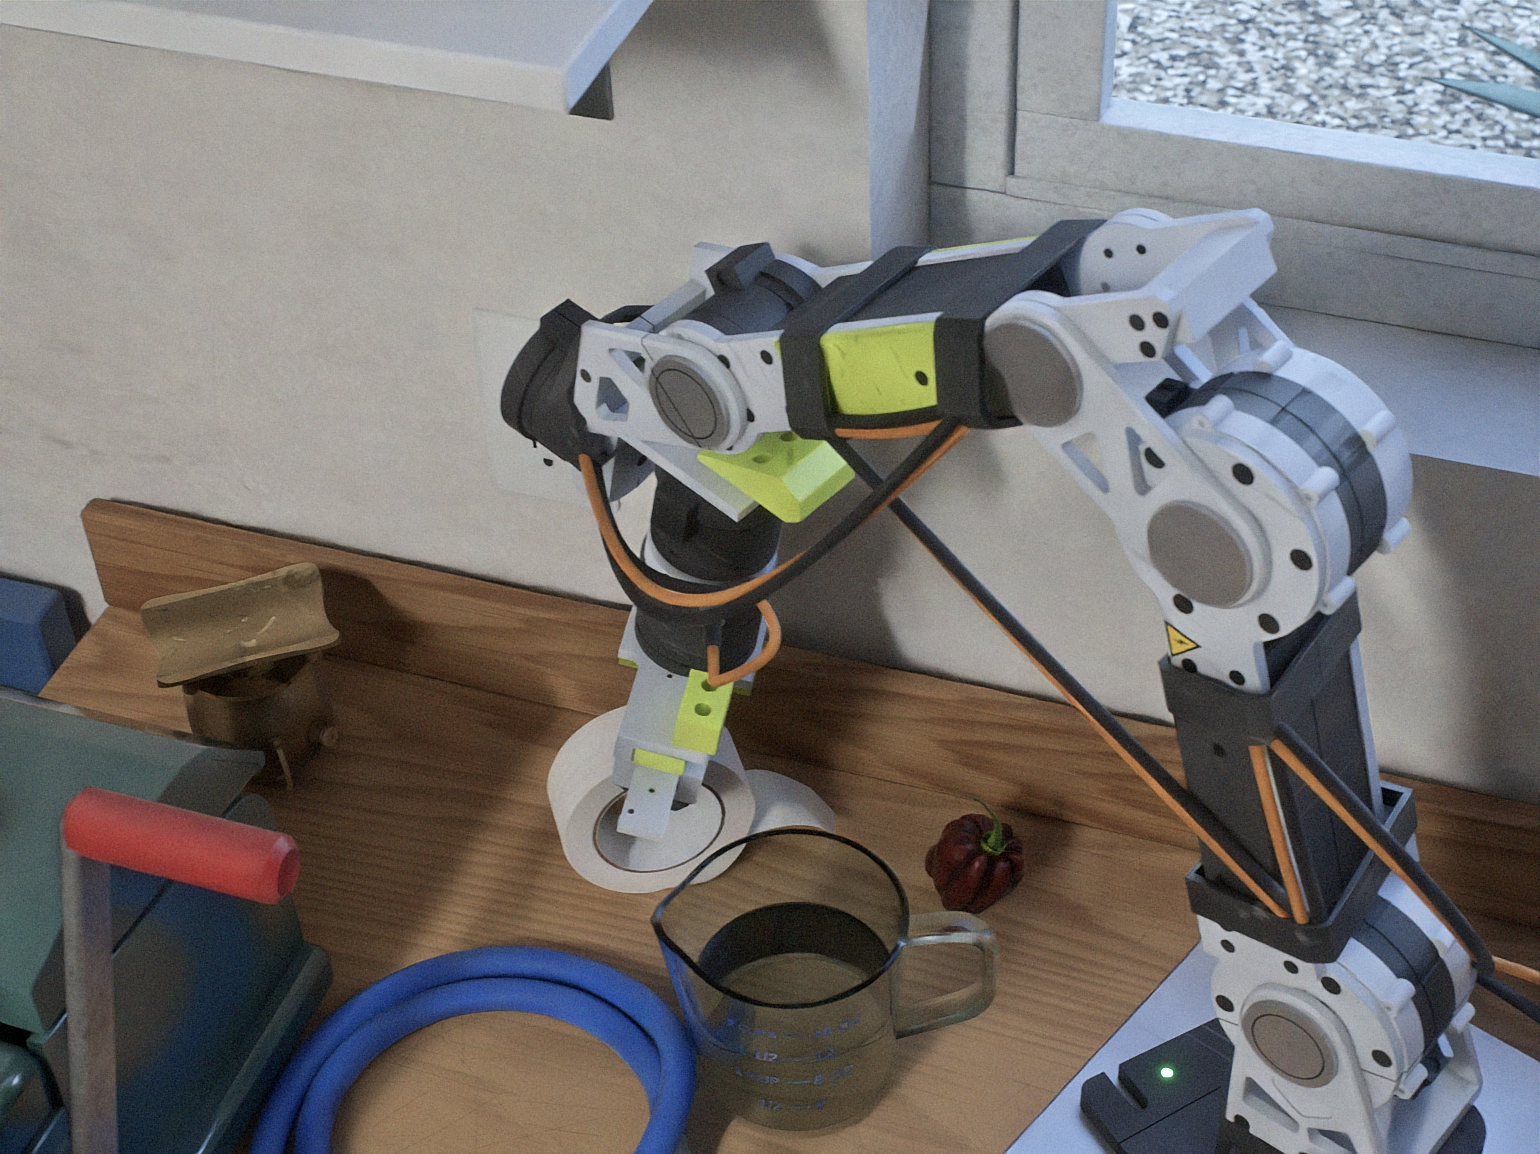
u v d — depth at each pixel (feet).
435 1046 3.951
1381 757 4.040
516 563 4.430
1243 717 2.919
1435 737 3.973
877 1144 3.782
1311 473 2.761
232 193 4.081
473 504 4.369
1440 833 3.963
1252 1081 3.422
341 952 4.099
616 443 3.542
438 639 4.477
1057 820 4.247
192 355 4.362
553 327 3.596
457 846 4.259
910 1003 3.975
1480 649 3.827
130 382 4.461
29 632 4.797
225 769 3.603
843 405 3.120
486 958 4.011
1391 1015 3.135
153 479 4.613
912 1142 3.782
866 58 3.510
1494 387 3.738
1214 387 2.869
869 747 4.280
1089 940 4.054
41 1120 3.306
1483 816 3.913
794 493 3.399
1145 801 4.140
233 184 4.068
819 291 3.283
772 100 3.609
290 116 3.933
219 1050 3.764
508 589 4.385
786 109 3.611
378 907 4.166
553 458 4.200
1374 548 2.880
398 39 2.987
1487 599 3.761
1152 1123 3.679
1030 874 4.162
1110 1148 3.690
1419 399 3.724
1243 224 2.814
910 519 3.111
